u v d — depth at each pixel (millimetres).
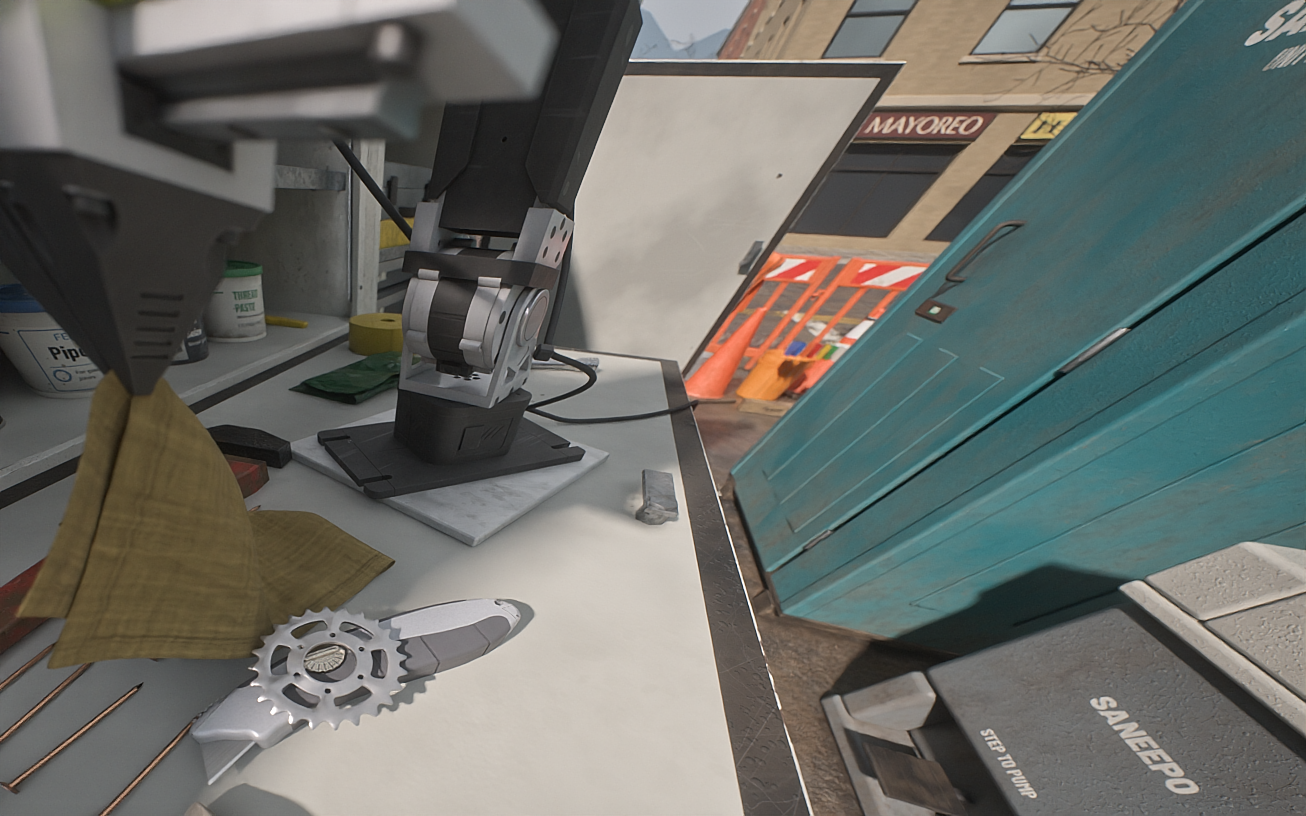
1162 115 903
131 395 140
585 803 182
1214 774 603
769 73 967
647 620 263
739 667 239
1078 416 846
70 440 414
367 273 791
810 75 958
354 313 818
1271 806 555
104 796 178
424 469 360
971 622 1188
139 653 174
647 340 1448
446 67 51
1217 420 741
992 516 970
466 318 265
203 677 222
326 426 464
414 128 58
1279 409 708
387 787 184
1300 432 716
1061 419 872
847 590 1233
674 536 331
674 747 202
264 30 51
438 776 188
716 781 191
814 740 1157
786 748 204
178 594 176
